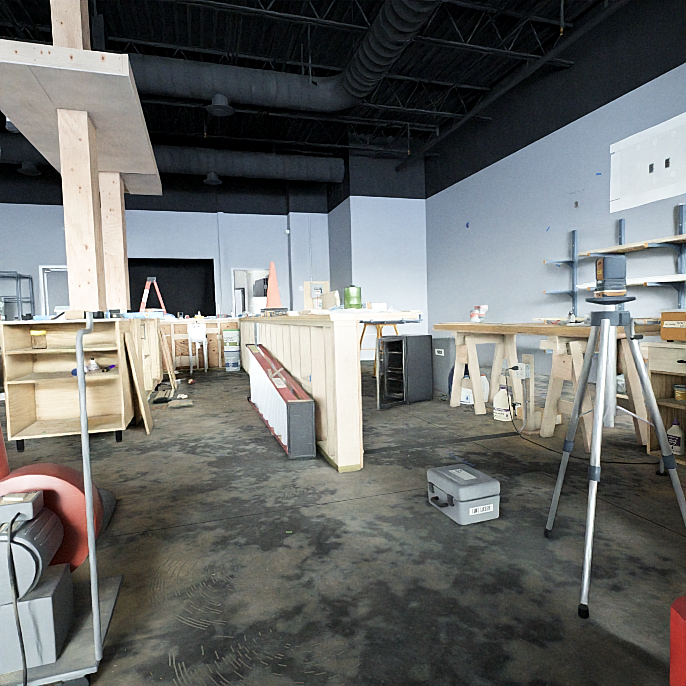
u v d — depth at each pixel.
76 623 1.306
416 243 9.845
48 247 9.418
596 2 5.563
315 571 1.717
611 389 1.584
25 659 1.085
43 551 1.130
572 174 6.033
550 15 5.737
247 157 8.428
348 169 9.378
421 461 2.953
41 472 1.290
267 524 2.119
